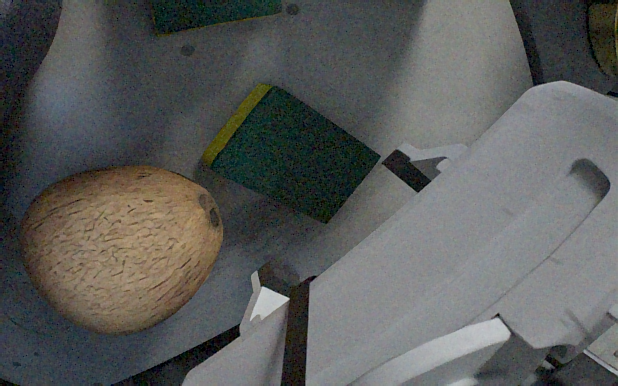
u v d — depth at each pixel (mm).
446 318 83
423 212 110
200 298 307
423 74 296
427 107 313
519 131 100
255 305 156
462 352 63
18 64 140
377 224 350
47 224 147
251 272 316
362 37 260
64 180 173
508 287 76
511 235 85
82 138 213
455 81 313
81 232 148
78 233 148
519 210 85
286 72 251
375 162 275
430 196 112
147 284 161
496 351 66
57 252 143
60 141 207
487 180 99
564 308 59
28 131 194
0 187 197
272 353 114
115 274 151
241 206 284
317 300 117
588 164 78
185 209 182
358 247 122
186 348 327
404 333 89
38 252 143
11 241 215
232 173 230
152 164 242
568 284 62
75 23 177
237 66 236
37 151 202
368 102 288
